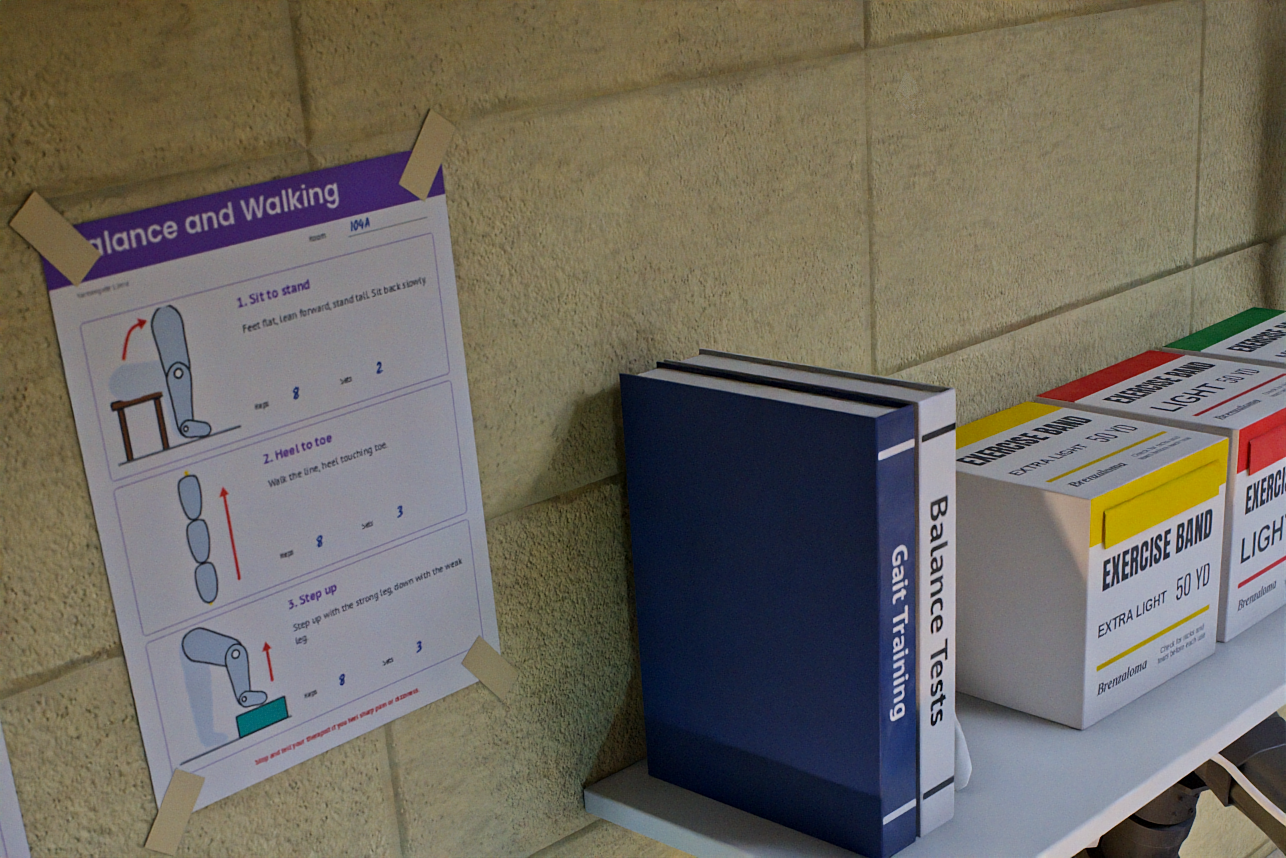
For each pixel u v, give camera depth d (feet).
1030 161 3.999
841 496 2.911
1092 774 3.373
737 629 3.189
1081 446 3.639
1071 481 3.442
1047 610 3.504
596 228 3.143
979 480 3.520
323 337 2.799
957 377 4.007
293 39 2.629
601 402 3.259
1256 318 4.521
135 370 2.586
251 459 2.764
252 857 2.964
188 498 2.703
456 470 3.057
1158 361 4.200
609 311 3.215
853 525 2.914
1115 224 4.309
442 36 2.813
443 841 3.259
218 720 2.844
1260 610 3.956
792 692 3.145
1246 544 3.826
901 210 3.721
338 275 2.789
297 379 2.785
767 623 3.131
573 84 3.024
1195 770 4.076
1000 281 4.031
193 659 2.782
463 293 2.974
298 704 2.947
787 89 3.391
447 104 2.853
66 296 2.481
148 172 2.523
